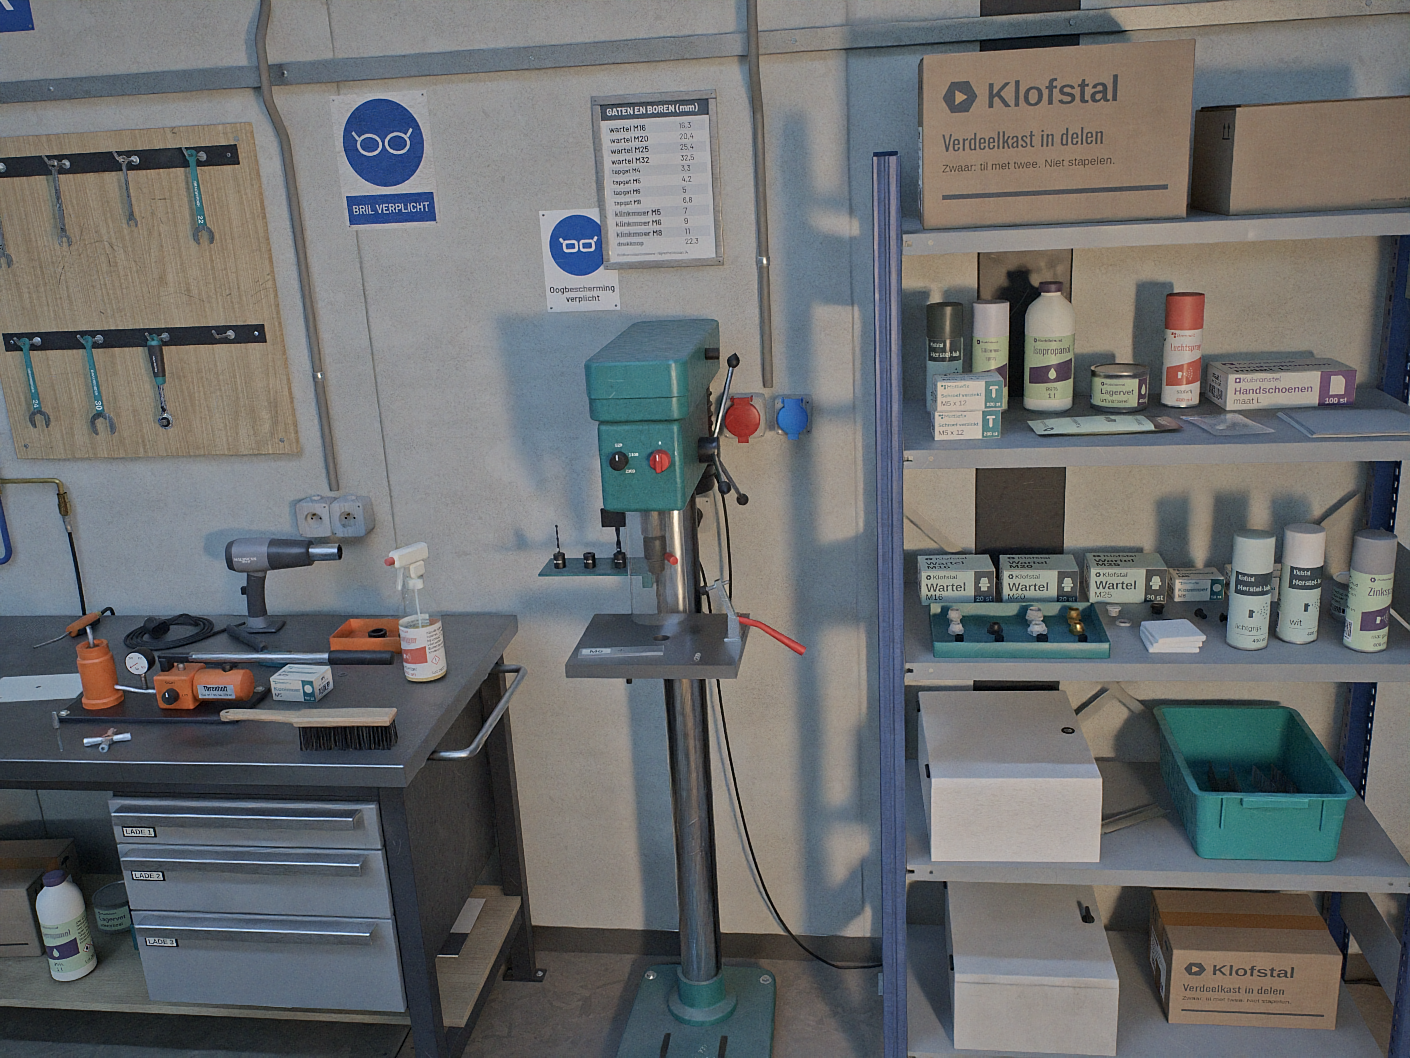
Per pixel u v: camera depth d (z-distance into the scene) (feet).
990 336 7.641
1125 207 6.689
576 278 8.514
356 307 8.783
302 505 9.080
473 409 8.889
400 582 7.866
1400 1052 7.671
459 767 8.644
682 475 7.083
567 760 9.610
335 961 7.586
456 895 8.555
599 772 9.604
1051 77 6.552
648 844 9.731
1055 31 7.627
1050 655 7.311
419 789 7.901
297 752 7.204
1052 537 8.599
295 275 8.773
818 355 8.459
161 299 8.892
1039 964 8.037
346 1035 9.296
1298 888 7.462
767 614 9.049
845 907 9.666
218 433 9.134
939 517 8.675
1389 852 7.604
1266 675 7.110
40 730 7.674
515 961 9.736
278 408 9.016
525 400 8.819
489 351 8.750
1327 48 7.527
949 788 7.627
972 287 8.199
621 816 9.691
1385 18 7.441
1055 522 8.566
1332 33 7.500
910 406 8.096
